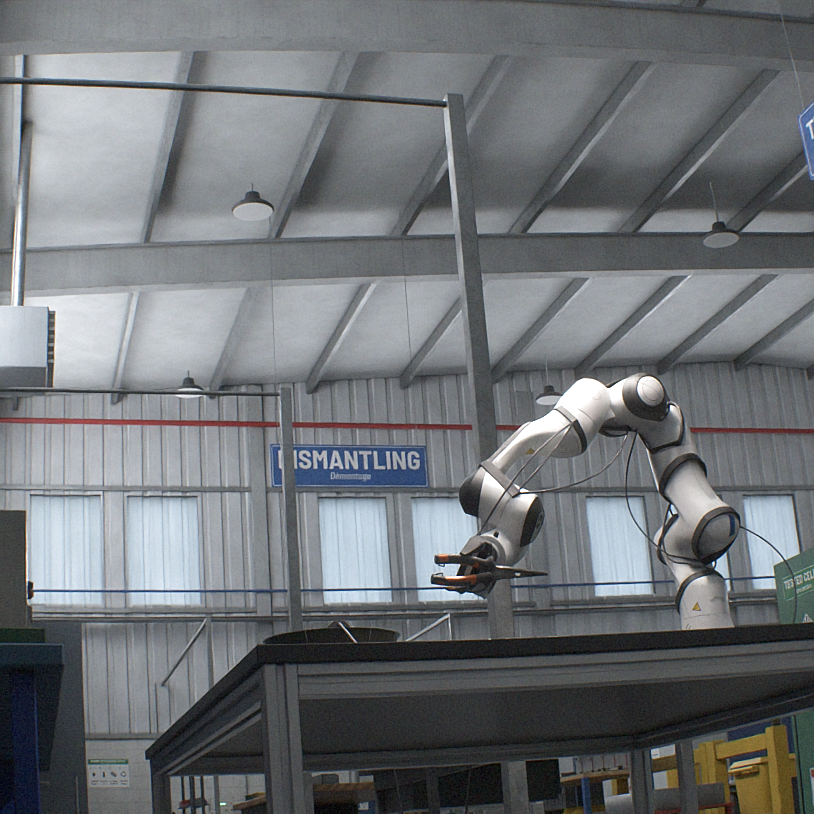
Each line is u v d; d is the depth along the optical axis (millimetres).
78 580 20381
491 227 17565
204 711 2229
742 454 24054
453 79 13863
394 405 22575
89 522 20734
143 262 15972
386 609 21376
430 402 22761
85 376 20552
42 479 20634
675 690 2467
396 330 20668
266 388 22087
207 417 21667
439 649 1783
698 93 14804
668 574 22899
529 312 20748
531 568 22293
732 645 1910
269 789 1684
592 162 16148
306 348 20841
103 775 19420
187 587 20826
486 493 2880
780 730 7929
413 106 14289
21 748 2212
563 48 12106
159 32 11125
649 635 1870
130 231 16098
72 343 19198
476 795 5317
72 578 20366
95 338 19156
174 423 21223
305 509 21610
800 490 24110
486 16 12052
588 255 17610
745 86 14763
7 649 2213
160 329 19217
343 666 1752
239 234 16663
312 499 21685
